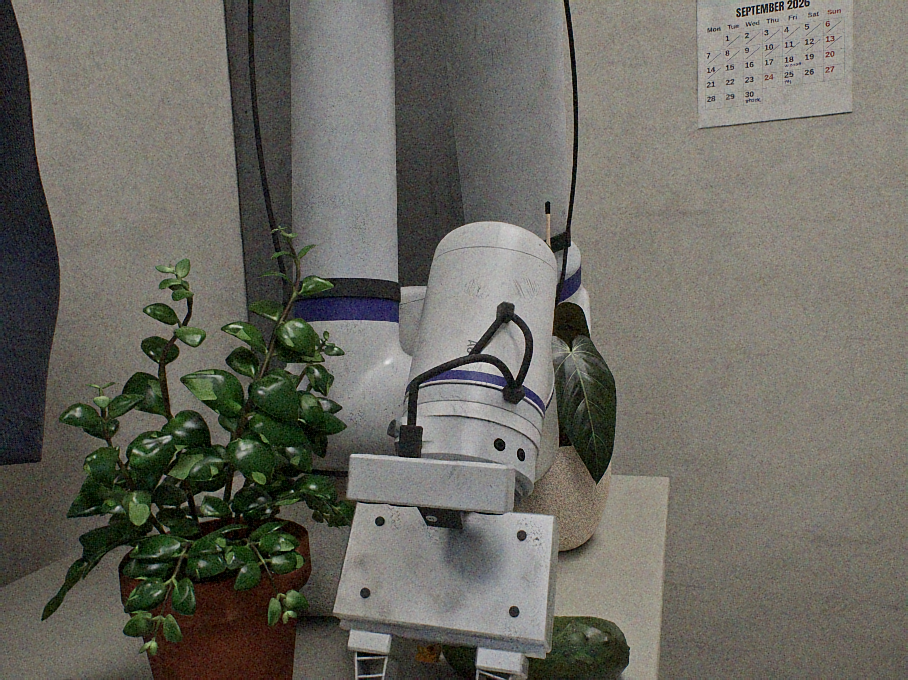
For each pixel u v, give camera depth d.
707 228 1.535
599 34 1.564
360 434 0.587
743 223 1.510
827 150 1.444
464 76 0.731
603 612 0.624
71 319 0.878
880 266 1.435
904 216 1.412
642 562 0.725
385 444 0.587
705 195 1.529
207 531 0.544
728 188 1.512
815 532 1.530
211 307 1.138
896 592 1.490
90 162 0.910
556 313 0.775
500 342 0.456
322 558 0.725
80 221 0.893
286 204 1.180
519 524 0.416
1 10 0.601
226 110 1.184
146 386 0.474
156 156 1.024
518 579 0.399
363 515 0.438
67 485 0.869
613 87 1.567
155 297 1.018
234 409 0.454
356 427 0.586
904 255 1.419
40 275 0.660
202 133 1.123
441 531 0.423
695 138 1.523
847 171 1.436
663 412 1.608
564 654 0.500
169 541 0.426
